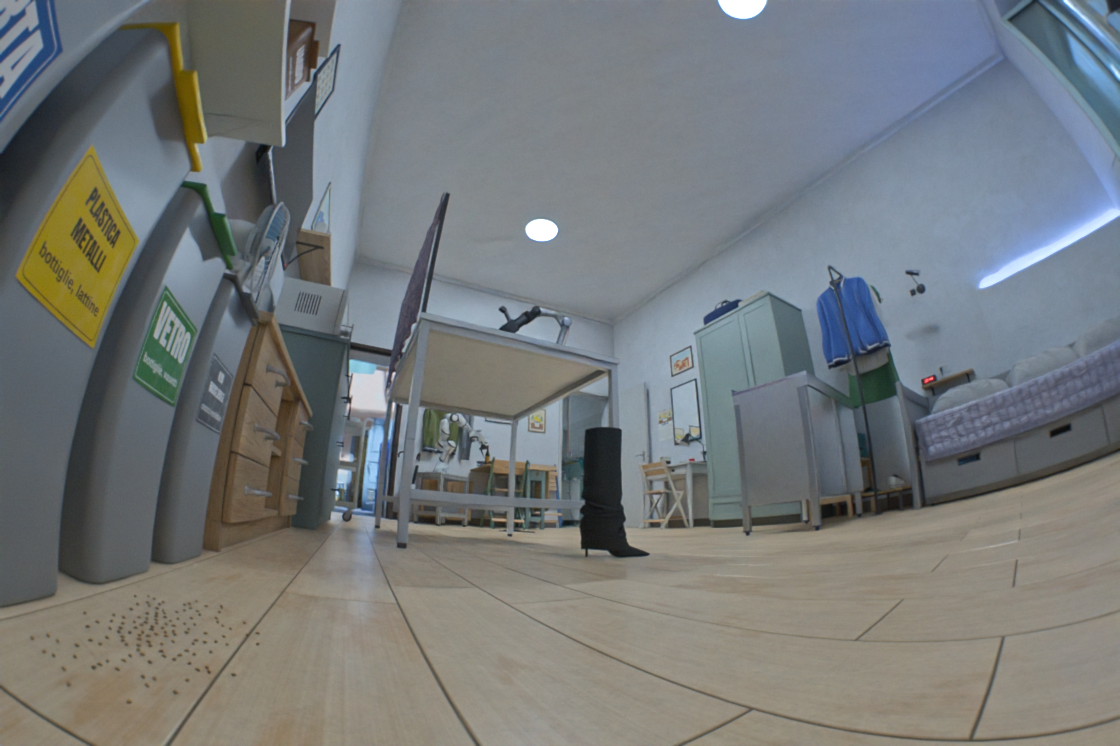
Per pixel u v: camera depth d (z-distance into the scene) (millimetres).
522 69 2888
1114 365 728
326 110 1687
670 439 5405
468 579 779
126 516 255
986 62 1658
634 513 5551
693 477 4875
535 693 246
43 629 69
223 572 426
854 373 2688
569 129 3510
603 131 3520
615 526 1352
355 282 5275
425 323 1600
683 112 3236
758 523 3260
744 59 2614
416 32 2468
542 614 509
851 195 3365
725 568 889
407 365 1992
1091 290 1138
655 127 3434
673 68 2809
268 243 906
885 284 2994
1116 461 496
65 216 125
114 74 121
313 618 349
